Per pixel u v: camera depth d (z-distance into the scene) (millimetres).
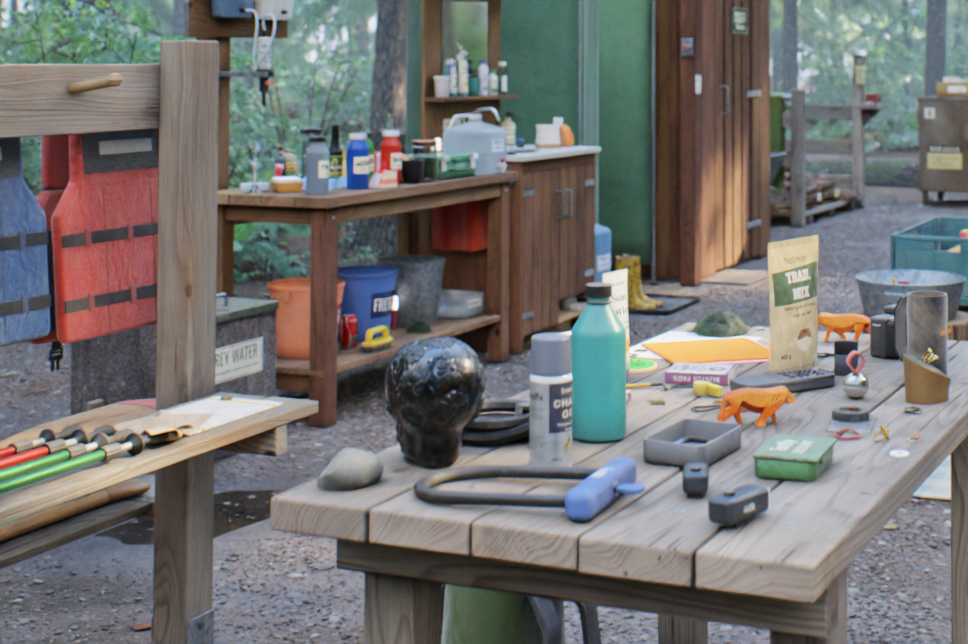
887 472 1898
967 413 2235
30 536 3121
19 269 3059
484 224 6802
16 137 3082
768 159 10174
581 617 2799
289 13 6002
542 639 2750
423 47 7061
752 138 9866
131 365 4944
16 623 3564
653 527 1675
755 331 2882
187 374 3306
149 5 30669
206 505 3350
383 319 6019
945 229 7590
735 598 1687
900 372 2506
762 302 8296
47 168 3257
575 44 8077
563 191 7212
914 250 6756
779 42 33916
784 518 1707
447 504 1760
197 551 3321
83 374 5015
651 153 8991
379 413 5669
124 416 3337
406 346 1928
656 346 2705
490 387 6133
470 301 6565
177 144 3336
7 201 3047
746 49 9808
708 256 9145
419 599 1899
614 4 9103
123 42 9986
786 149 13801
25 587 3808
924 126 13694
